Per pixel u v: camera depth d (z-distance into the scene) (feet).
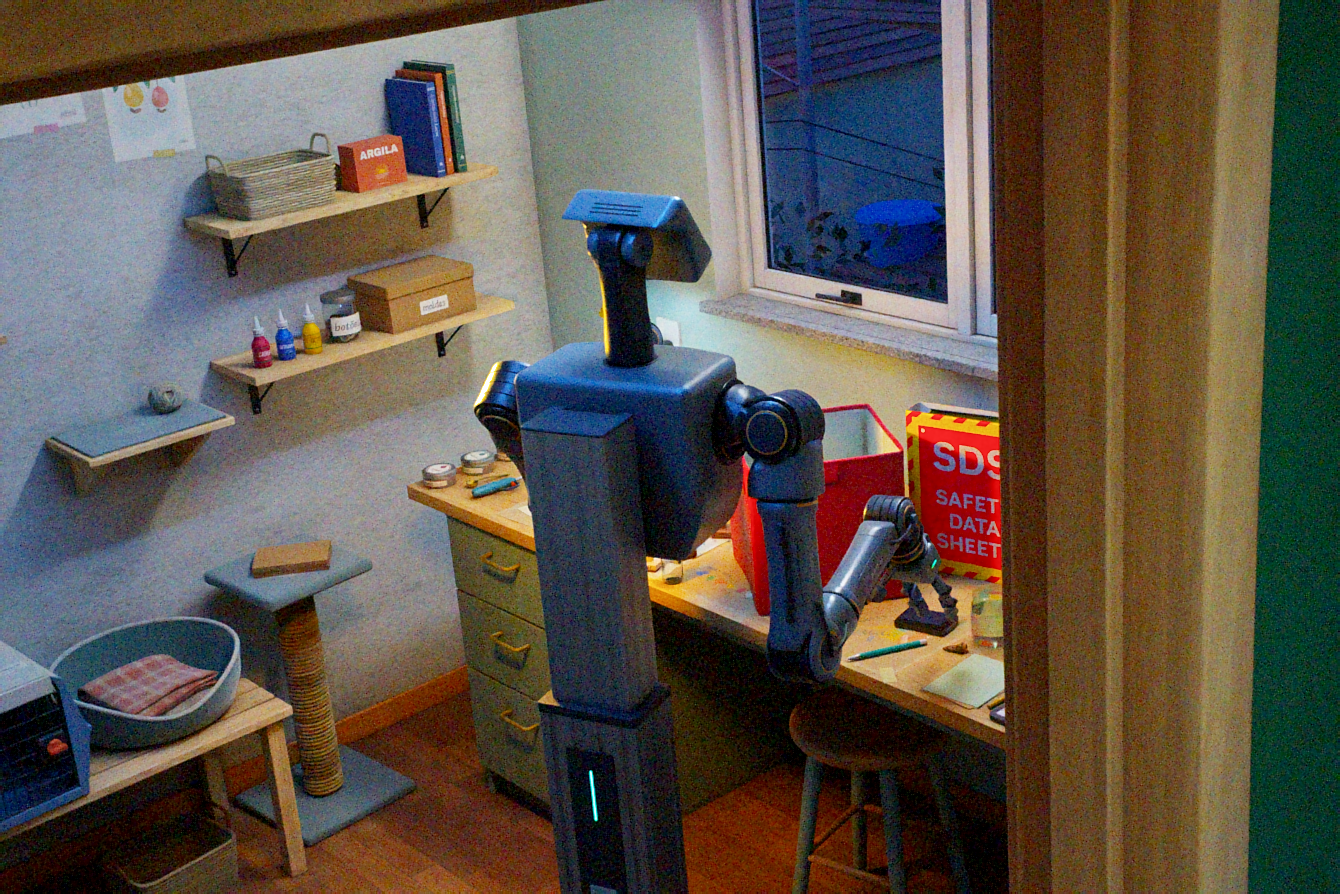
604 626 8.286
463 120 13.933
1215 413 3.688
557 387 8.366
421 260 13.753
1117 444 3.850
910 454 10.690
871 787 13.229
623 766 8.466
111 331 12.407
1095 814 4.180
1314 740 4.392
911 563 9.278
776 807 13.075
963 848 12.416
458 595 12.947
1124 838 4.206
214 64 2.306
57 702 11.509
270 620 13.749
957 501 10.609
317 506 13.805
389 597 14.441
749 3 12.525
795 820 12.897
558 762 8.674
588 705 8.498
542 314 14.853
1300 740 4.344
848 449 11.120
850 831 12.713
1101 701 4.061
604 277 8.291
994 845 12.422
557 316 14.811
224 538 13.332
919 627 10.121
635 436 8.255
